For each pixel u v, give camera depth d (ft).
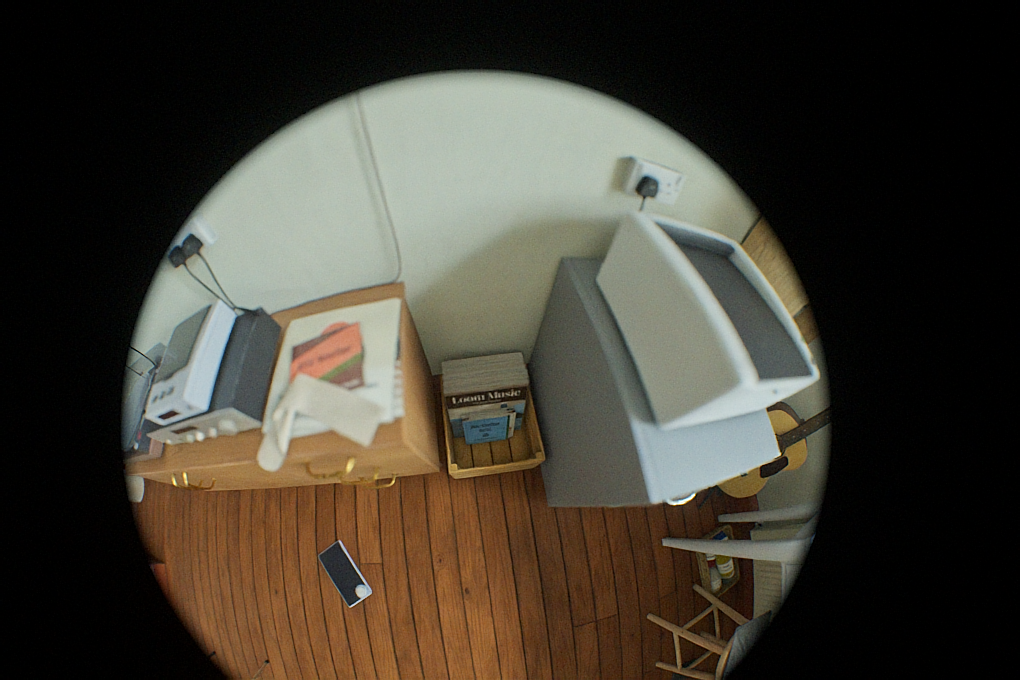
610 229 1.619
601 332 1.569
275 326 1.657
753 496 2.846
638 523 3.266
